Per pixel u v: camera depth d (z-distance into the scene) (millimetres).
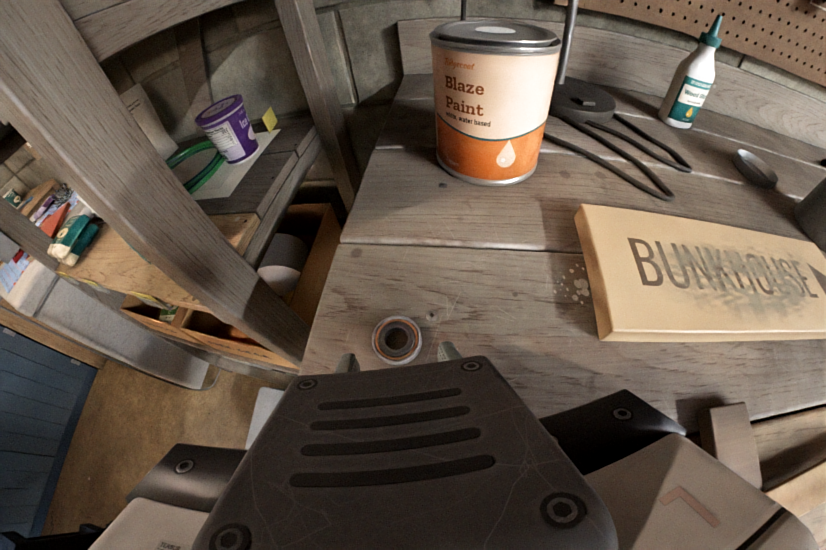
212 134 390
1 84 53
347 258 216
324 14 384
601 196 225
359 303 192
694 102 254
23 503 480
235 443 893
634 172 242
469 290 188
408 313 184
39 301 397
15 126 74
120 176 141
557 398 139
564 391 140
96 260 374
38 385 712
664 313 137
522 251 201
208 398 1008
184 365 921
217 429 927
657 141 266
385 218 236
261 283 329
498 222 220
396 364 162
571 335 159
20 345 654
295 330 414
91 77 101
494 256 201
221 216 371
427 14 372
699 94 242
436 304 185
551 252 203
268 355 499
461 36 155
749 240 152
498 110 185
